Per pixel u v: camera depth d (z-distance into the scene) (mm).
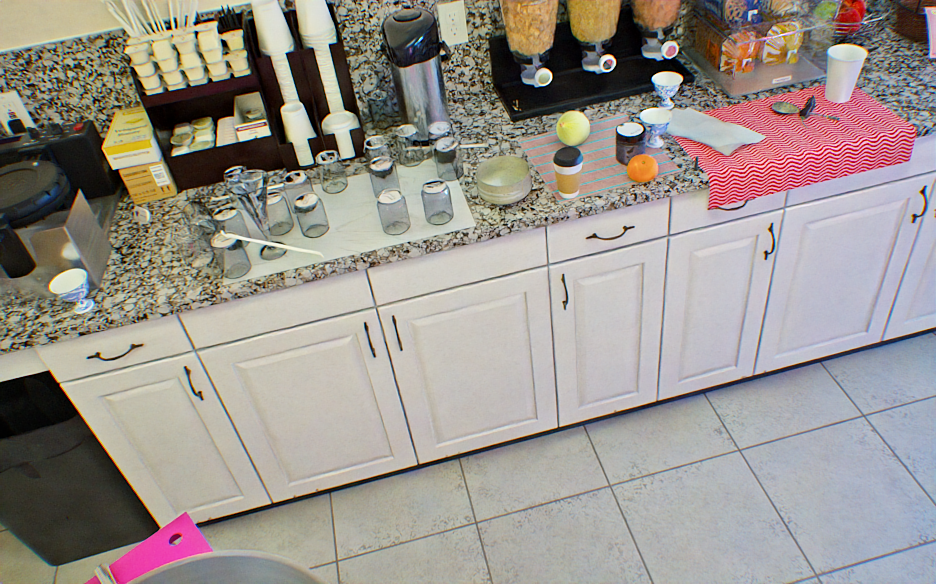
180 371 1750
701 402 2373
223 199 1886
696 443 2262
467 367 1964
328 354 1824
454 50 2070
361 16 1955
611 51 2151
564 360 2034
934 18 1999
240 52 1800
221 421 1880
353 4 1931
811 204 1885
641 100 2021
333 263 1644
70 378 1689
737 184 1742
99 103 1939
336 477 2119
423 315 1815
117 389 1740
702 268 1937
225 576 1197
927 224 2030
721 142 1795
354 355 1848
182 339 1694
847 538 1990
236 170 1806
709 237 1873
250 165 1937
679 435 2290
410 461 2150
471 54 2089
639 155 1735
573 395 2135
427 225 1708
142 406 1790
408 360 1898
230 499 2081
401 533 2148
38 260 1600
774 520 2051
